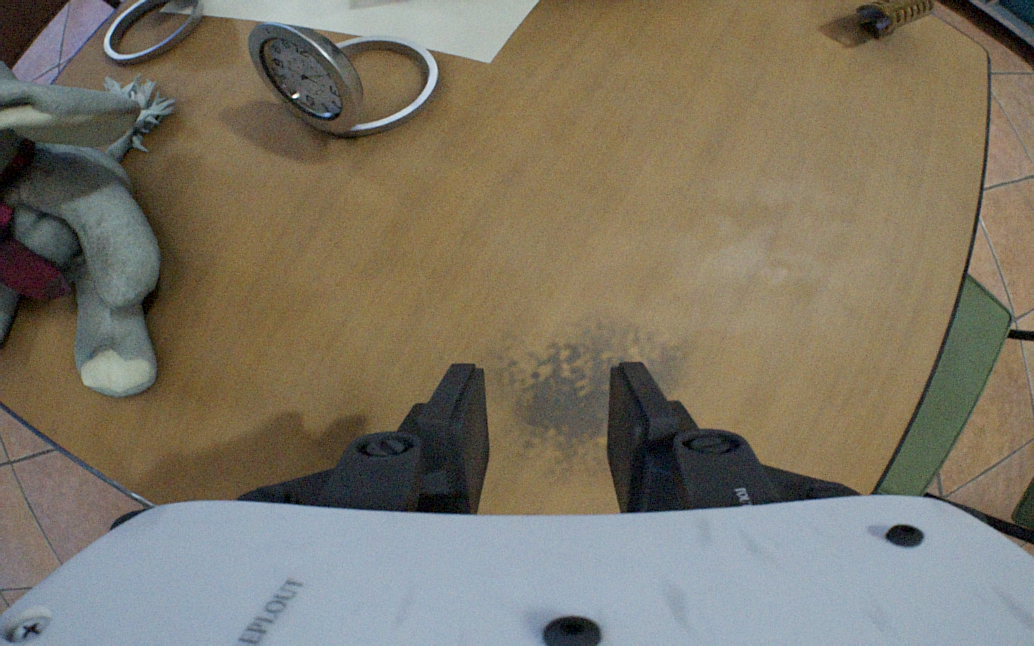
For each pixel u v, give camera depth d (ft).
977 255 3.554
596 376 0.944
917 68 1.043
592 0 0.996
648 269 0.962
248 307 0.919
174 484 0.887
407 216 0.945
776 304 0.972
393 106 0.956
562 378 0.940
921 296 0.995
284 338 0.919
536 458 0.932
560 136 0.969
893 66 1.036
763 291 0.972
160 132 0.926
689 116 0.987
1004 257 3.578
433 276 0.941
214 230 0.923
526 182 0.960
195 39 0.942
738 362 0.962
